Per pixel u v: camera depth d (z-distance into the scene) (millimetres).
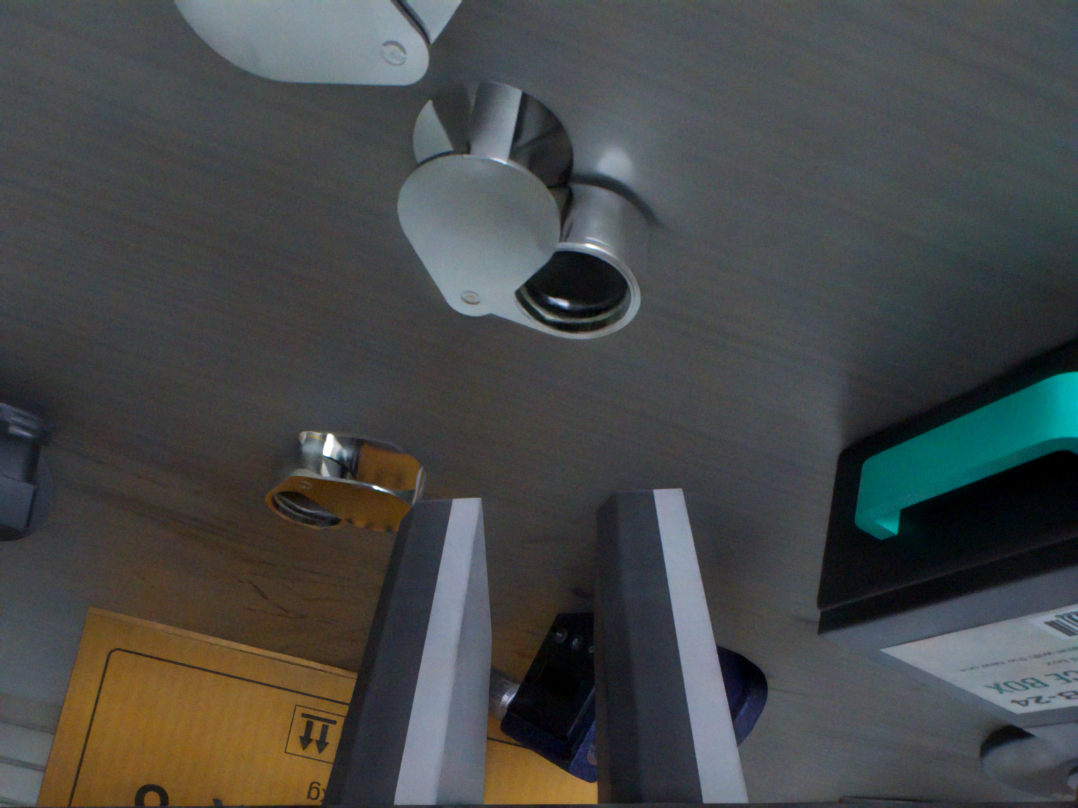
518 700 366
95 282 227
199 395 267
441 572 95
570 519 293
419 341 224
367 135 171
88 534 387
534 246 168
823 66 142
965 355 193
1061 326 180
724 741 72
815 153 156
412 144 170
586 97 155
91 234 211
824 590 223
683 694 76
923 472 191
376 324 221
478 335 218
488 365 227
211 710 484
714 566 303
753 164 160
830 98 146
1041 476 181
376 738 76
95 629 481
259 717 488
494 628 397
